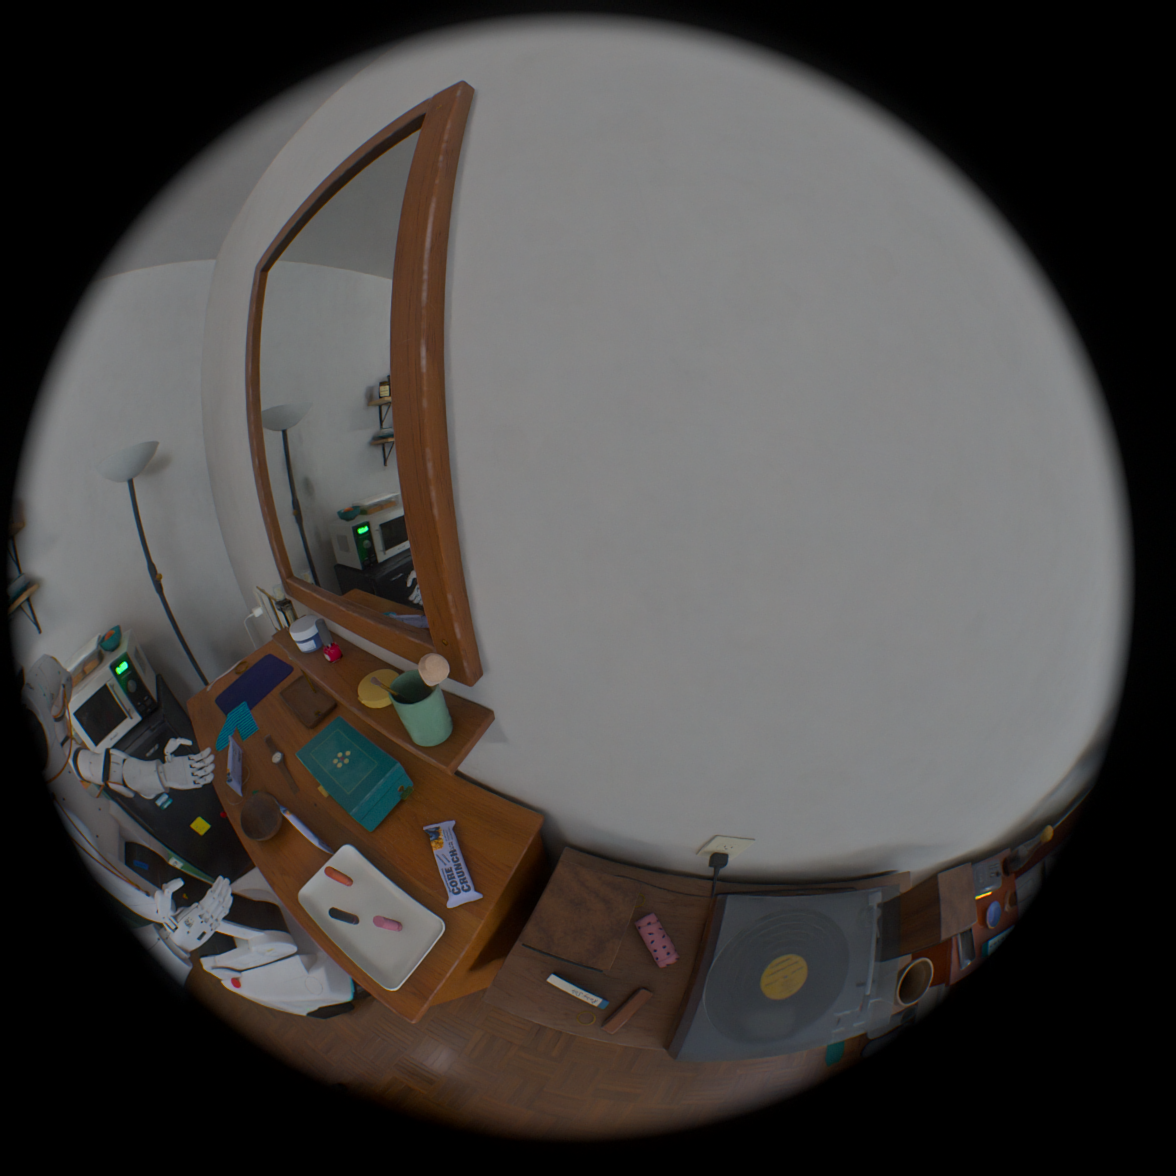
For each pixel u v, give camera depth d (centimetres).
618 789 37.2
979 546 10.5
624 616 25.5
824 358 12.4
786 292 11.4
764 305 12.4
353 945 17.8
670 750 30.3
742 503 18.6
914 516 13.2
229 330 34.5
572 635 28.4
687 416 17.7
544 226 14.0
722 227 10.5
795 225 8.3
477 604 31.4
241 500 57.0
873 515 14.8
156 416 41.1
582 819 45.9
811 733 22.9
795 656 21.0
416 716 29.7
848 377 12.2
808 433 15.0
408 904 27.9
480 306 18.6
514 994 21.6
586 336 17.5
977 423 7.6
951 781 15.9
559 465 22.3
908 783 19.5
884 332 9.4
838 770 23.2
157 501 53.4
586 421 20.2
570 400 19.9
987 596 10.8
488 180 12.2
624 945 31.6
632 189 10.7
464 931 25.9
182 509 67.4
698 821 35.0
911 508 13.2
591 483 22.0
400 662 44.1
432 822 43.4
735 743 26.7
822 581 18.1
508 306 18.0
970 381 6.7
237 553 79.6
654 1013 16.7
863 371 11.5
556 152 9.6
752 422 16.2
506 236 15.1
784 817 29.0
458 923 27.0
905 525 13.8
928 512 12.5
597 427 20.1
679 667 25.5
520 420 21.8
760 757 26.3
